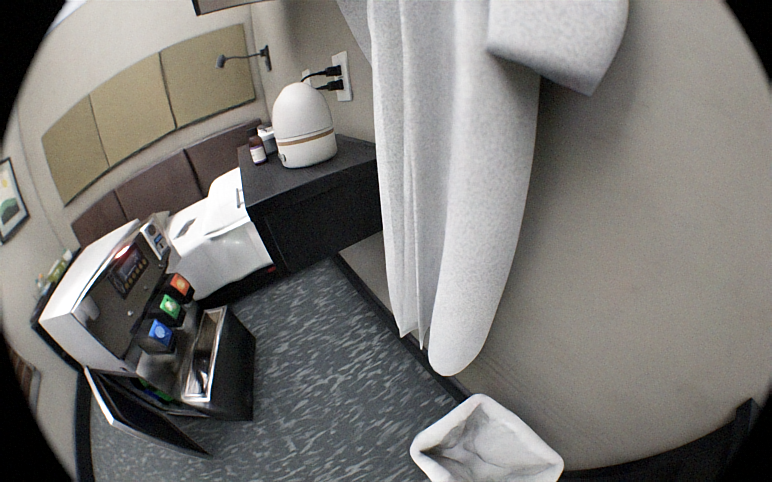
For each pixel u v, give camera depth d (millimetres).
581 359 244
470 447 507
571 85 118
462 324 277
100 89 452
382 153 269
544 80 165
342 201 378
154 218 479
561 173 198
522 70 141
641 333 157
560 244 230
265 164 439
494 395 496
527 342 334
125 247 355
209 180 1292
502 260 223
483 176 165
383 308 911
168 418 525
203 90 1034
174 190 1142
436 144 239
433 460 356
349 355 890
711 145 55
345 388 773
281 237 337
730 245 55
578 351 247
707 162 64
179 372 487
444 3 146
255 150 414
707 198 72
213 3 338
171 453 393
